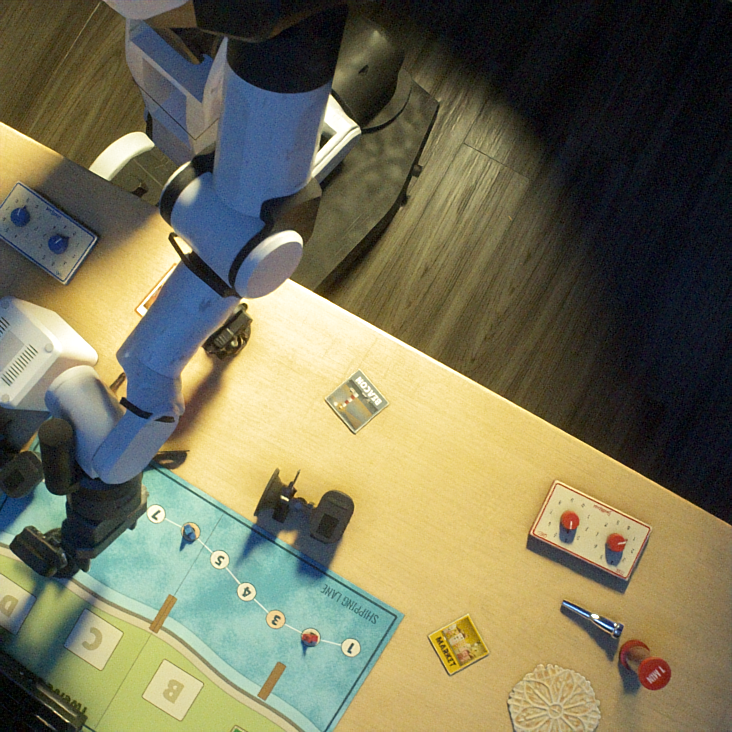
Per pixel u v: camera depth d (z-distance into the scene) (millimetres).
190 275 863
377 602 1208
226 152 772
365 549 1215
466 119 2010
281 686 1204
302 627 1208
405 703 1202
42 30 2045
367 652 1205
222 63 1041
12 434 1234
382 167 1835
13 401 1085
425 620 1208
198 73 1135
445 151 2007
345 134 1674
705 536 1207
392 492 1219
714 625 1199
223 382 1233
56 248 1216
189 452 1228
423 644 1206
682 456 1955
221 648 1209
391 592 1211
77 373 935
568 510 1197
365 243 1905
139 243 1247
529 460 1218
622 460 1958
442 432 1223
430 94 2015
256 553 1216
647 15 2017
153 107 1270
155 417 886
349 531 1217
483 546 1212
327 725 1200
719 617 1199
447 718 1199
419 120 1840
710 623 1199
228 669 1207
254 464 1225
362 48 1659
